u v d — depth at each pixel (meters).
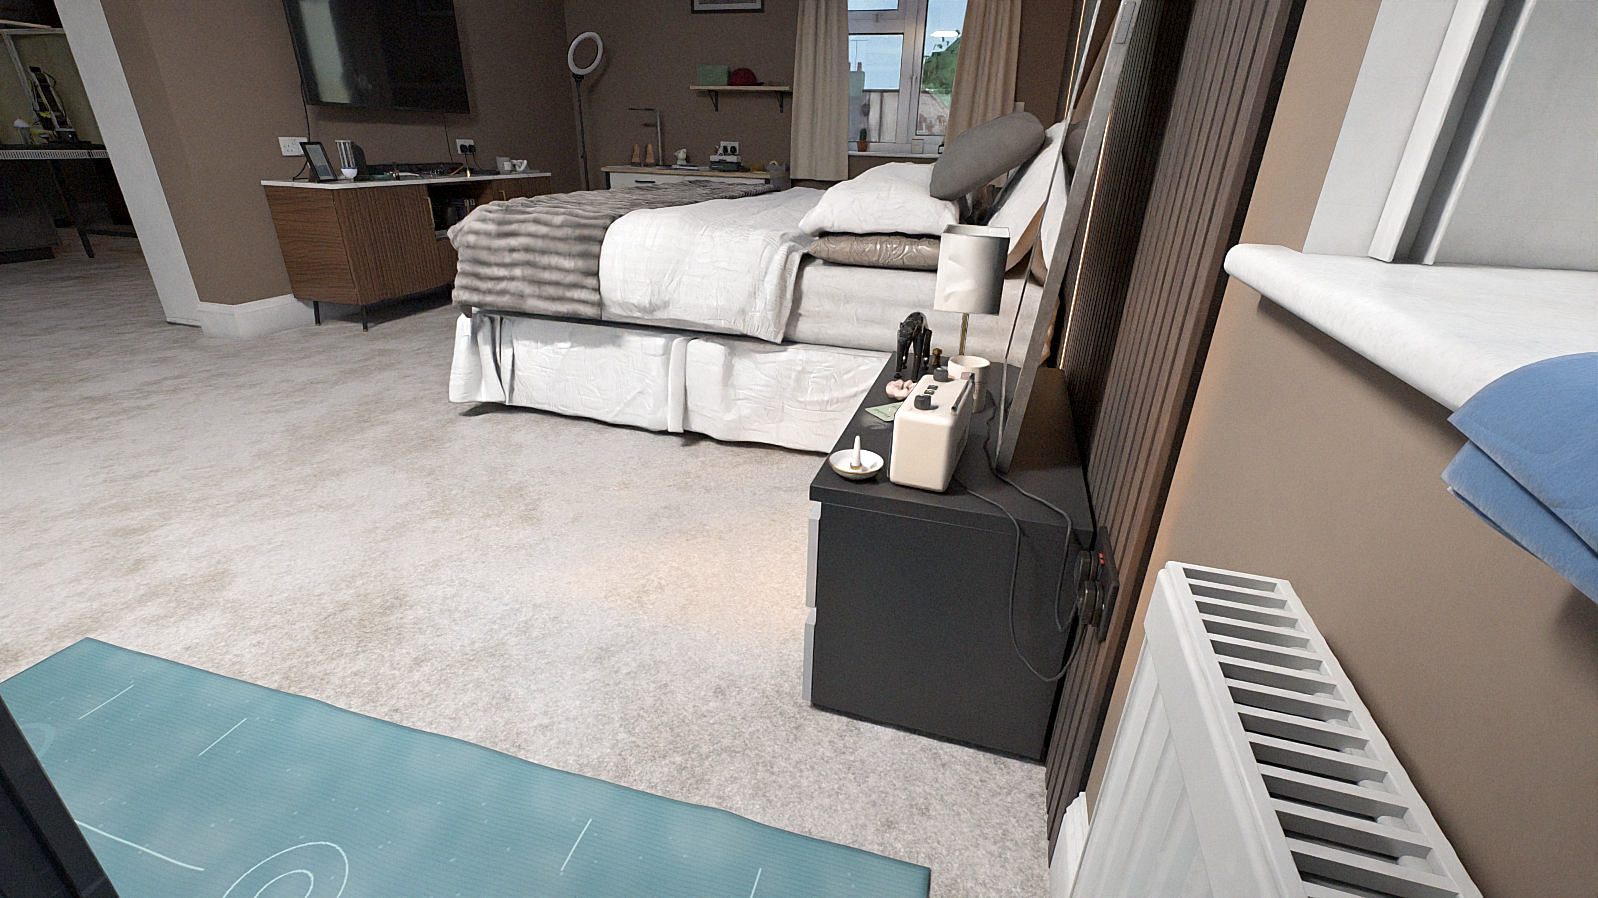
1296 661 0.320
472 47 4.423
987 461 1.166
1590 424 0.184
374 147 3.854
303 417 2.462
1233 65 0.656
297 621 1.447
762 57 4.947
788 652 1.400
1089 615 0.848
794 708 1.262
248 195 3.255
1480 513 0.215
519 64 4.849
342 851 0.986
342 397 2.654
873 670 1.174
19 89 4.725
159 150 3.024
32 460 2.096
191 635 1.399
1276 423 0.491
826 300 2.058
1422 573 0.313
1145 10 1.270
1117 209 1.250
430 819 1.036
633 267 2.049
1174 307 0.746
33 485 1.953
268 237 3.370
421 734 1.178
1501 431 0.206
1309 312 0.383
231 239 3.211
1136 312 0.943
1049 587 1.017
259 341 3.311
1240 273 0.504
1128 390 0.924
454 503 1.923
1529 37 0.415
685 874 0.968
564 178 5.510
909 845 1.022
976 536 1.019
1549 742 0.236
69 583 1.545
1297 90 0.542
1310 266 0.433
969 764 1.159
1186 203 0.758
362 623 1.447
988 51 4.426
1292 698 0.294
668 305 2.084
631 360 2.302
